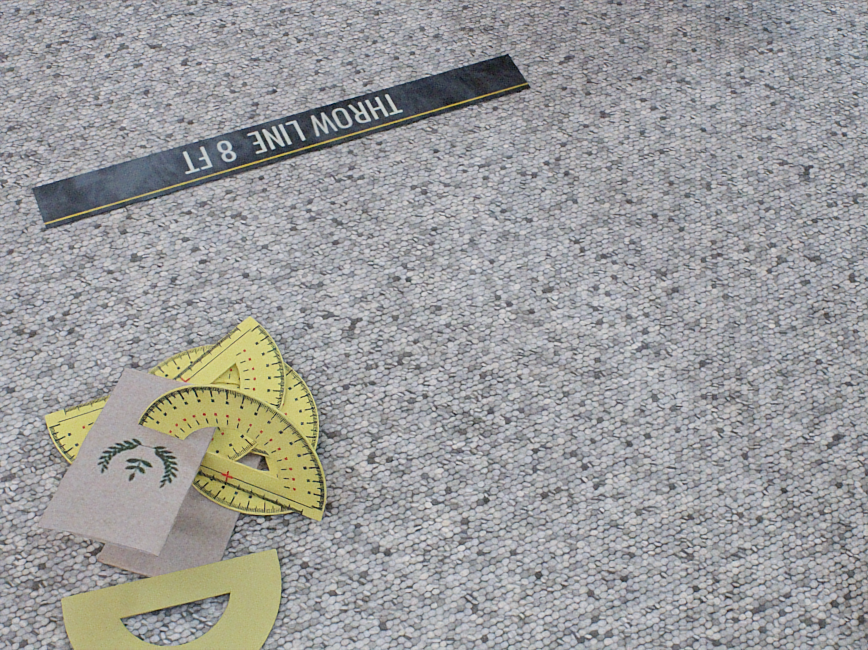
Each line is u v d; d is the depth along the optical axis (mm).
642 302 979
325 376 920
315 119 1066
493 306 967
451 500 868
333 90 1090
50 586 813
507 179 1043
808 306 987
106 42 1105
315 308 955
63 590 812
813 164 1076
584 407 919
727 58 1147
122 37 1110
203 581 817
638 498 879
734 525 872
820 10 1194
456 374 929
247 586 817
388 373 925
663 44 1152
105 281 956
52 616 802
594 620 825
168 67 1093
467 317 959
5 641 790
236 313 947
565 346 950
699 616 831
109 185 1009
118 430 838
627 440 905
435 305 964
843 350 965
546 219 1021
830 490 893
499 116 1085
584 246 1007
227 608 808
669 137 1084
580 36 1151
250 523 848
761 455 906
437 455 888
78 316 936
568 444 900
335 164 1040
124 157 1029
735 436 913
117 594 808
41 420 883
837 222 1040
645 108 1102
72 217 988
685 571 849
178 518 844
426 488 872
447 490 873
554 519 865
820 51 1160
